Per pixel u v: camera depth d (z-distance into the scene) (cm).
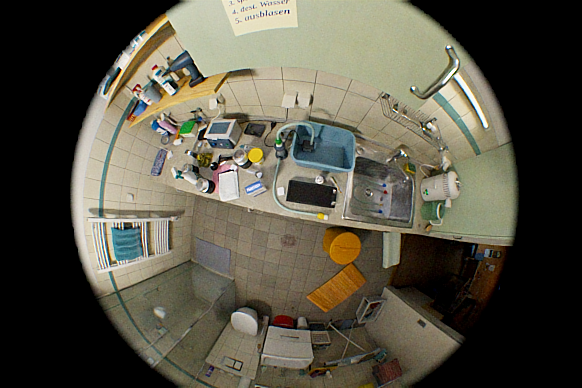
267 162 73.9
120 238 31.3
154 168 72.6
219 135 62.7
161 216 95.4
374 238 154.2
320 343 91.3
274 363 58.2
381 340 76.5
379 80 13.5
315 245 154.0
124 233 37.3
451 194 41.1
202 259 149.4
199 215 157.3
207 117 74.8
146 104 27.9
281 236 155.2
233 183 70.9
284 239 154.8
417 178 73.4
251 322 98.5
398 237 141.9
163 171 74.1
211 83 27.8
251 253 152.6
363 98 43.8
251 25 6.3
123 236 35.6
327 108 58.4
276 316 139.8
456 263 137.3
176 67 15.0
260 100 59.3
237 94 53.7
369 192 99.0
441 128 31.9
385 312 111.0
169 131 71.9
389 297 122.0
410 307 74.8
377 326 105.7
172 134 78.0
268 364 54.9
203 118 75.2
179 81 29.9
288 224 156.7
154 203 84.0
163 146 76.9
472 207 26.7
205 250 151.3
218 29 5.4
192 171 63.5
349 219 70.1
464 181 35.8
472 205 26.8
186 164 62.3
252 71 38.2
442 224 55.7
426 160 65.9
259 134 74.8
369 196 98.9
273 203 71.5
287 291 146.8
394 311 96.1
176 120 72.7
